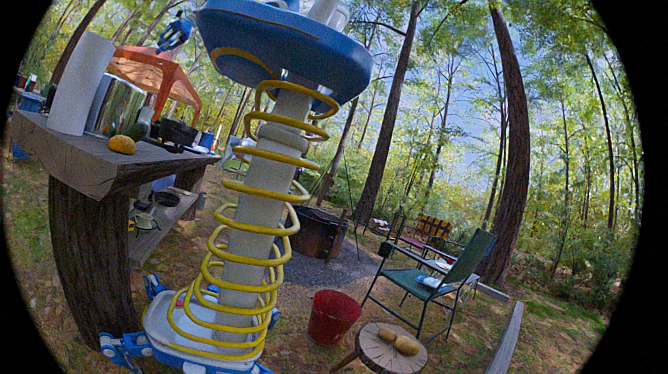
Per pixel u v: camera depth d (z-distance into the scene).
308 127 0.355
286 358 0.632
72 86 0.119
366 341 0.512
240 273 0.381
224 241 1.643
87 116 0.203
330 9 0.303
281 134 0.381
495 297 1.707
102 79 0.232
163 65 2.286
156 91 4.305
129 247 0.501
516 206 2.276
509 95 2.637
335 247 2.184
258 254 0.393
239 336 0.387
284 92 0.401
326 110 0.543
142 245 0.570
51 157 0.094
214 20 0.230
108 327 0.213
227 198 3.317
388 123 6.074
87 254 0.209
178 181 1.624
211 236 0.389
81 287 0.169
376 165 6.034
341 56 0.288
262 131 0.383
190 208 1.708
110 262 0.291
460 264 0.740
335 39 0.279
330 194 10.130
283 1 0.366
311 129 0.359
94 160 0.162
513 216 2.289
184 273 0.934
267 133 0.377
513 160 2.481
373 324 0.625
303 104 0.412
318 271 1.749
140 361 0.249
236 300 0.380
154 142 0.564
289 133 0.386
